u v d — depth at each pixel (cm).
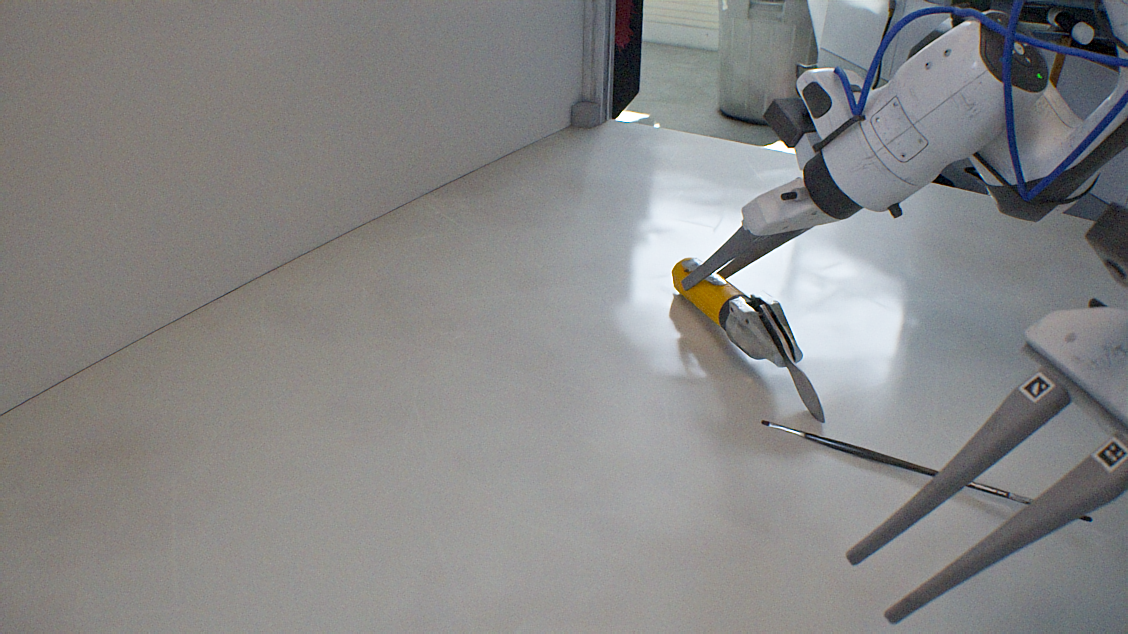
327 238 104.8
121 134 76.0
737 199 119.4
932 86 59.6
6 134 65.6
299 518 61.8
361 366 80.3
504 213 113.6
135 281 81.8
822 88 69.2
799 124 73.8
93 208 75.4
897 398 76.3
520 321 88.3
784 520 62.2
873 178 66.4
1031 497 63.6
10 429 69.6
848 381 78.8
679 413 74.3
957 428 72.1
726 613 54.3
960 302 93.1
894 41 280.1
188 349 82.4
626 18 307.7
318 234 103.3
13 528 58.7
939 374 79.9
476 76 122.5
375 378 78.6
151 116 78.4
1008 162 65.4
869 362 81.8
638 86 349.2
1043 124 63.4
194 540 59.1
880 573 57.1
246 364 80.2
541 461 68.4
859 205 71.3
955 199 122.3
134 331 83.1
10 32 63.2
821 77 69.7
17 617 51.1
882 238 108.6
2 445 67.5
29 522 59.4
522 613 54.4
